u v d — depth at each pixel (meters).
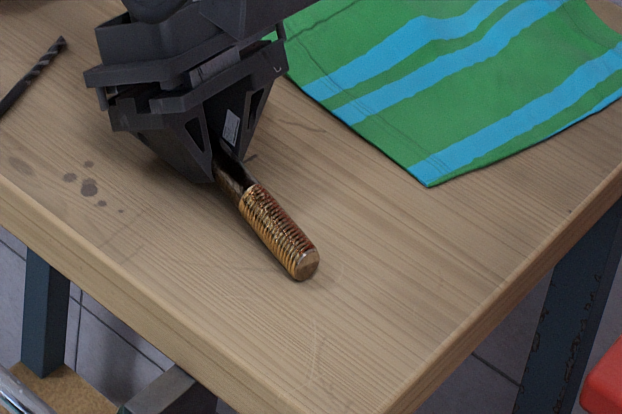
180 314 0.698
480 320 0.733
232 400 0.688
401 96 0.873
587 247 0.973
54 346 1.482
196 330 0.691
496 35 0.938
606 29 0.975
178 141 0.750
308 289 0.724
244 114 0.766
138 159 0.793
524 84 0.904
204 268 0.727
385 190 0.800
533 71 0.918
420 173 0.812
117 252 0.728
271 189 0.787
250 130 0.778
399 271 0.745
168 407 0.690
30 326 1.472
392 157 0.821
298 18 0.904
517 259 0.765
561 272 0.994
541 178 0.829
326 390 0.668
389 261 0.750
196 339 0.692
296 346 0.689
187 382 0.703
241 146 0.776
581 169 0.842
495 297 0.740
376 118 0.851
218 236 0.749
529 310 1.160
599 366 0.524
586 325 0.995
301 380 0.671
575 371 1.022
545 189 0.821
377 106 0.861
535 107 0.882
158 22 0.681
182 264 0.727
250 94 0.762
